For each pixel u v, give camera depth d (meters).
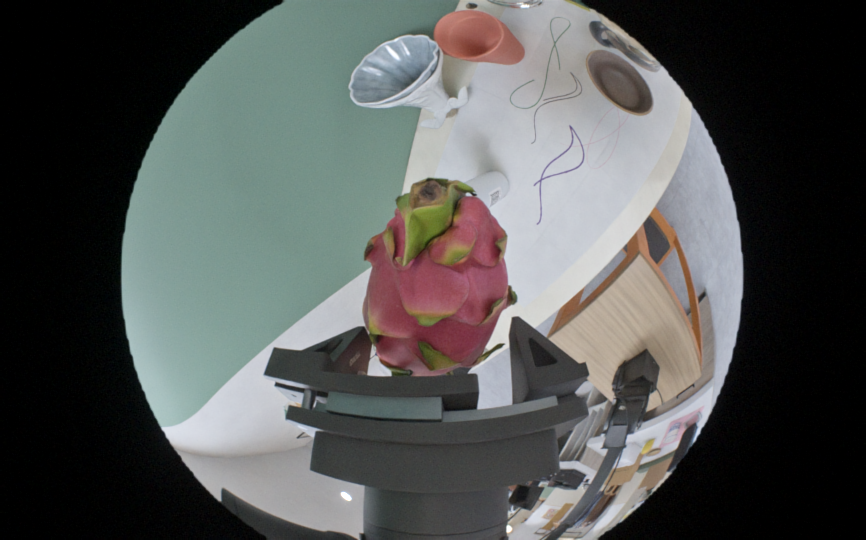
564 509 1.333
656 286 0.249
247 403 0.527
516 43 0.152
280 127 0.198
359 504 1.492
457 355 0.103
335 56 0.164
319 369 0.080
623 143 0.188
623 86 0.118
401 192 0.532
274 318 0.436
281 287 0.404
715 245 0.340
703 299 0.484
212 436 0.341
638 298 0.288
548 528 1.057
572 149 0.254
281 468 1.053
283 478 0.912
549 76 0.198
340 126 0.275
